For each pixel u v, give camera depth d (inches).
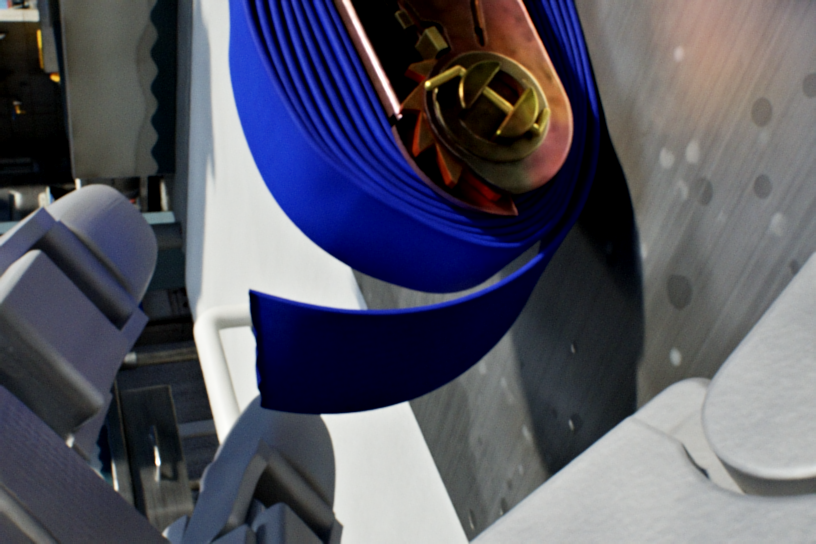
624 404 7.22
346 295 18.55
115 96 39.06
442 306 6.19
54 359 4.57
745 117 5.69
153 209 336.61
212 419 204.40
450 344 6.58
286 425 7.11
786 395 2.20
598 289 7.41
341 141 6.24
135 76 38.75
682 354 6.48
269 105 6.42
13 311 4.49
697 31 6.03
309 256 20.95
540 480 8.64
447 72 6.18
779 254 5.53
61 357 4.61
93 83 38.33
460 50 6.42
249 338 28.54
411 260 6.71
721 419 2.27
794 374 2.24
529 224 6.53
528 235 6.51
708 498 2.10
